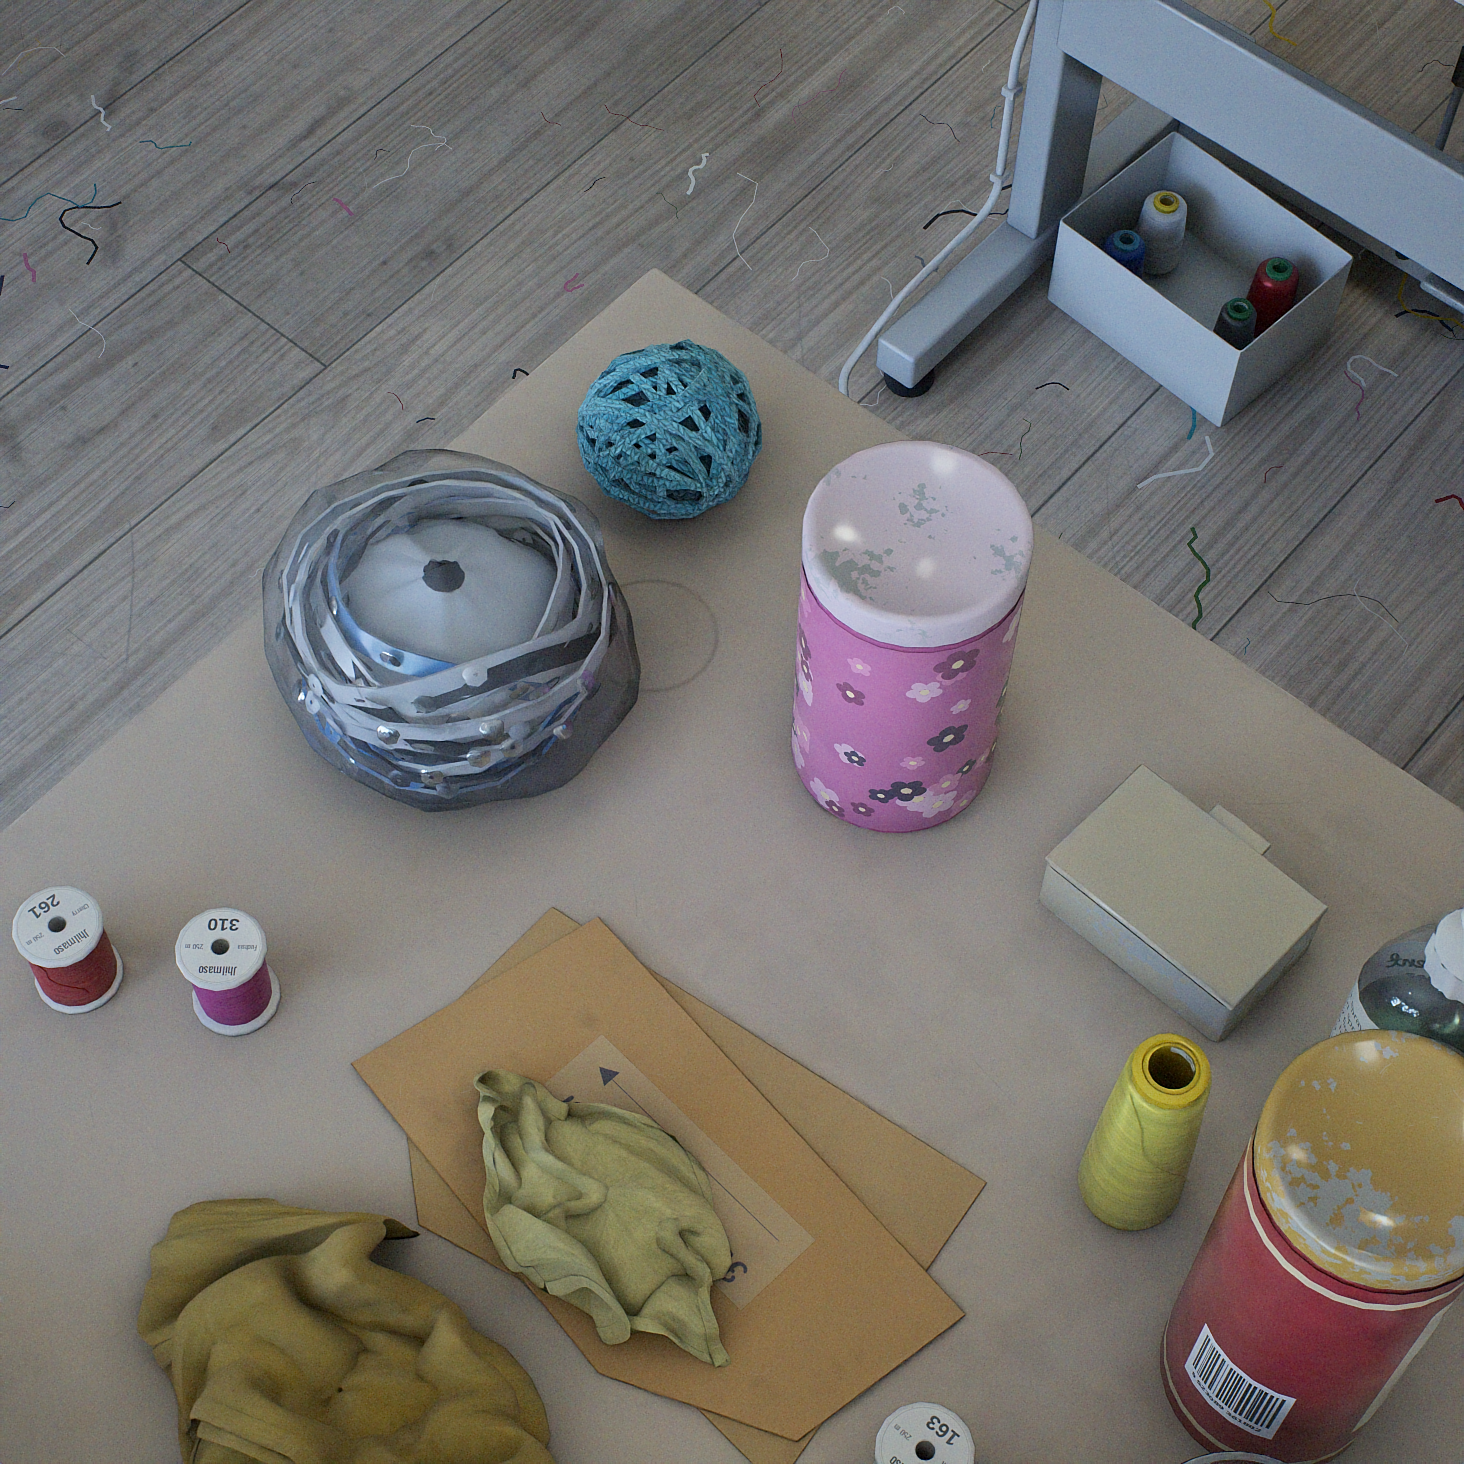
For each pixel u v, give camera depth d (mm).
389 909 1103
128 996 1082
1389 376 2312
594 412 1167
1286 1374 894
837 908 1106
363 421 2277
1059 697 1160
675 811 1129
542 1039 1070
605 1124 1034
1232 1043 1076
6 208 2396
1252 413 2290
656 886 1110
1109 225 2350
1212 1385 944
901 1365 1006
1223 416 2269
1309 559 2212
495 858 1116
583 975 1085
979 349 2323
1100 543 2218
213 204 2401
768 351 1257
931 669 1014
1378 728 2128
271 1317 972
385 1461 943
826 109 2468
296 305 2342
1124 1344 1011
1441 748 2119
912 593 996
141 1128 1052
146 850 1116
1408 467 2262
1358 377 2311
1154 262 2342
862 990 1086
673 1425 994
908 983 1088
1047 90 2160
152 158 2429
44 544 2208
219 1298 980
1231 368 2217
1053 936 1100
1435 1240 808
